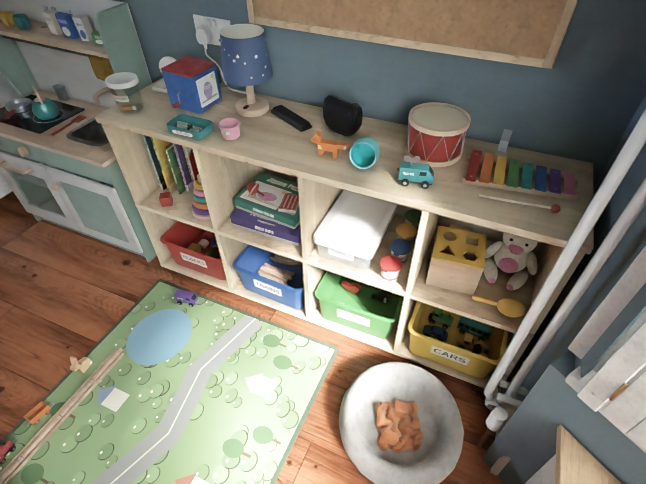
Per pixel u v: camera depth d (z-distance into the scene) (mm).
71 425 1423
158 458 1347
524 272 1330
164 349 1626
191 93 1339
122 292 1832
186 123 1303
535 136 1219
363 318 1536
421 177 1083
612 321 813
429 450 1327
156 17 1492
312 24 1260
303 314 1675
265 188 1544
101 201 1732
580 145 1186
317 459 1347
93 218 1858
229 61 1239
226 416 1440
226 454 1354
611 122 1118
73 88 1879
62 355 1615
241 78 1259
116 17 1450
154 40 1561
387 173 1147
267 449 1364
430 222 1207
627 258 837
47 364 1588
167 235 1796
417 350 1516
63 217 1976
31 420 1398
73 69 1798
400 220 1561
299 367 1570
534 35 1050
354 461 1264
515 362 1317
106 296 1817
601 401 806
